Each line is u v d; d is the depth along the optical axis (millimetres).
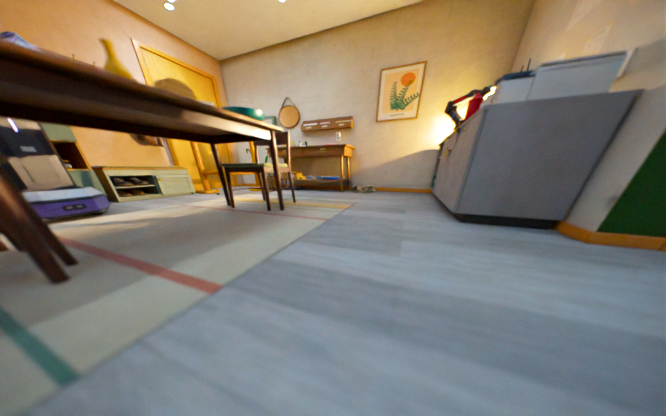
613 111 752
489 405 258
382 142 2518
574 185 878
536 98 843
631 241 757
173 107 723
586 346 343
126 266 626
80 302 456
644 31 740
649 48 713
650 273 580
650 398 265
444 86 2069
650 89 687
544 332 372
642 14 758
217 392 274
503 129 890
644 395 269
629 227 751
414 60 2074
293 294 488
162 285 522
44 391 273
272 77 2701
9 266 628
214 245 797
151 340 358
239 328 384
